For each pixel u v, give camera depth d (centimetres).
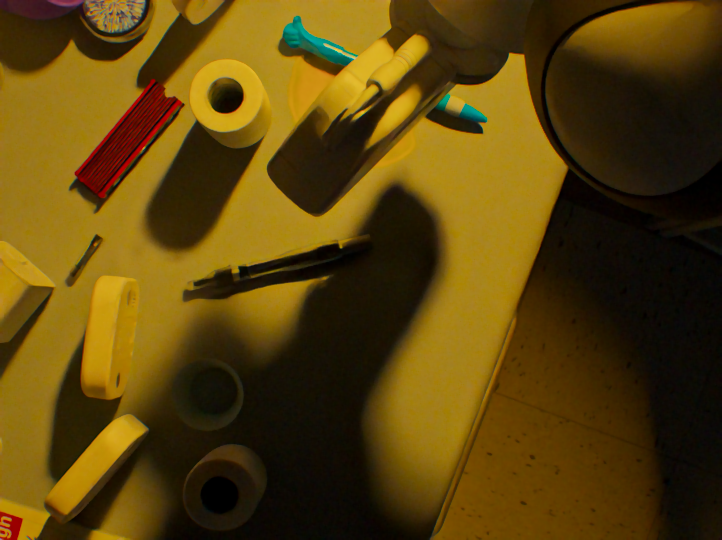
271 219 79.7
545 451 182.6
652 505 182.2
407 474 79.2
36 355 79.6
